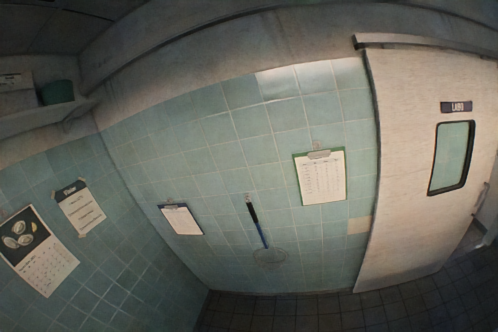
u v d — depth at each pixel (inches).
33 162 19.08
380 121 23.61
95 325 18.41
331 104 25.67
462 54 13.74
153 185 39.74
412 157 24.93
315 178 31.22
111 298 26.22
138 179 39.81
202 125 30.90
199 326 48.25
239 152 32.26
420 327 23.80
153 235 46.74
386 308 37.55
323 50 21.70
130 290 32.12
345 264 43.19
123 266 33.55
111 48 24.99
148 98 29.76
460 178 25.48
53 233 20.08
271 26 21.01
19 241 12.93
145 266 39.95
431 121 21.18
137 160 37.12
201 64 25.63
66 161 26.43
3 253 9.05
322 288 51.55
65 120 24.93
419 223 30.88
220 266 51.92
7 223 11.73
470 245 38.93
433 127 21.53
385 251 36.42
